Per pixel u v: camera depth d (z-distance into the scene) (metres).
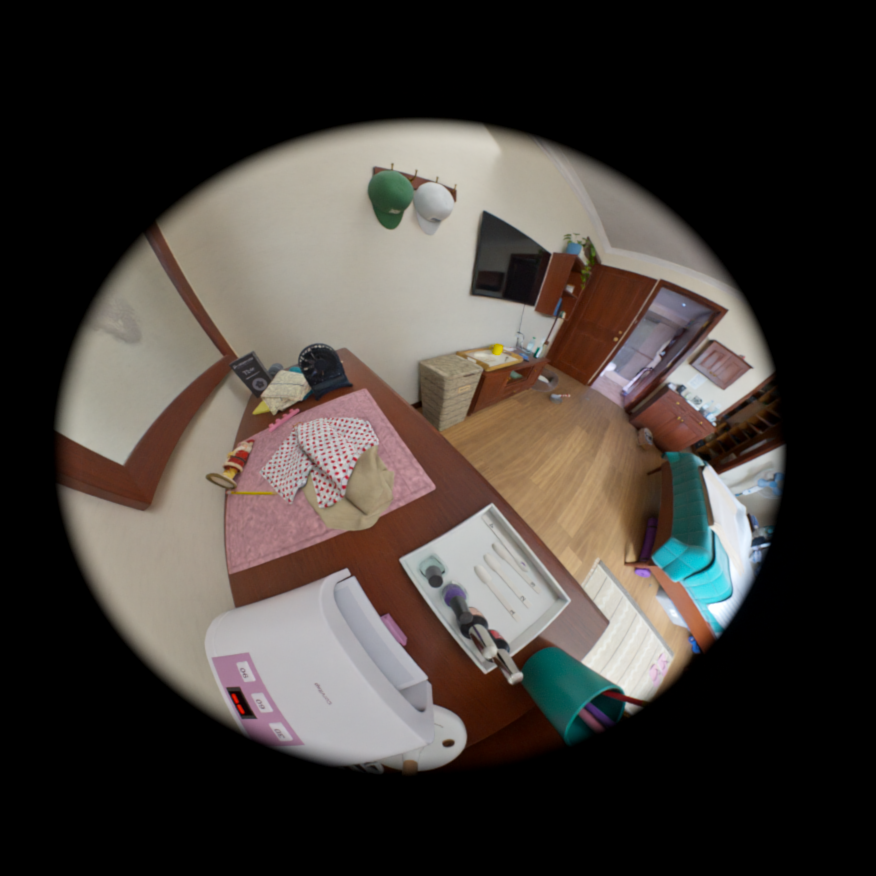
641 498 0.782
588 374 1.834
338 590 0.140
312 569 0.158
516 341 1.394
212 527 0.156
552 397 1.563
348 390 0.409
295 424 0.327
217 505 0.190
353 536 0.192
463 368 0.884
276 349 0.523
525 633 0.096
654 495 0.766
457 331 0.986
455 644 0.102
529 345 1.198
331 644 0.058
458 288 0.694
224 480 0.203
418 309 0.729
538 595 0.128
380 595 0.145
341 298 0.504
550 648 0.075
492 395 1.243
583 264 0.524
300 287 0.377
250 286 0.264
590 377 1.829
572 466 1.051
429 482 0.240
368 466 0.226
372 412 0.340
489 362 1.036
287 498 0.210
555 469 1.044
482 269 0.579
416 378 1.183
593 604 0.103
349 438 0.281
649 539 0.515
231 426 0.321
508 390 1.349
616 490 0.873
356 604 0.131
